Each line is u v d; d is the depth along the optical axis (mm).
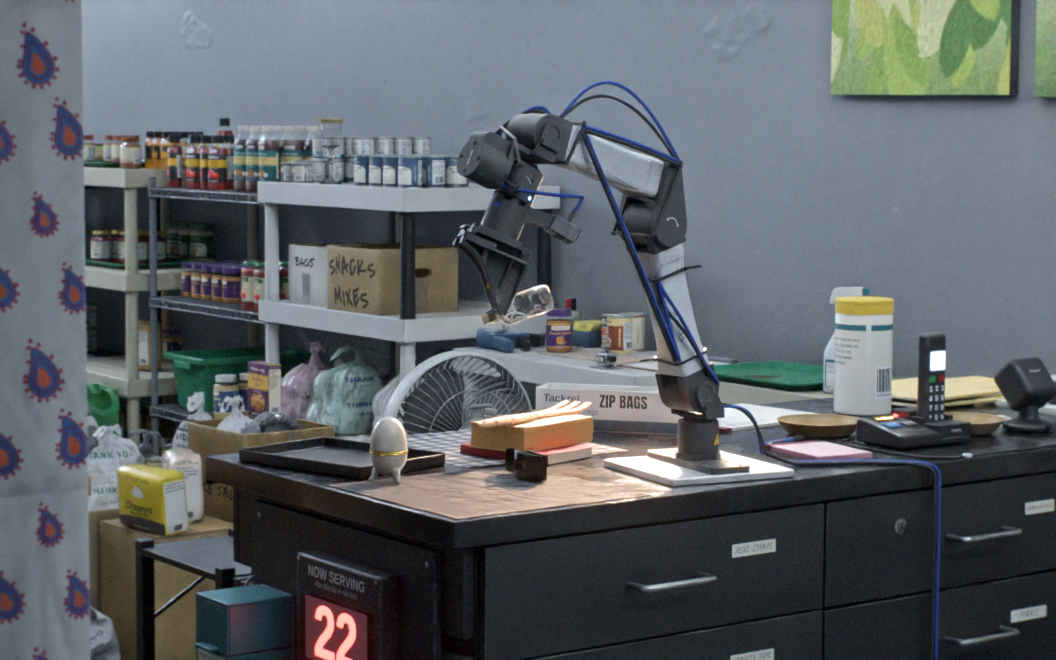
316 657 3231
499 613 3021
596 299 6881
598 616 3124
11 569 1325
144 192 9358
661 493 3193
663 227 3253
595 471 3390
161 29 9158
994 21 5475
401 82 7714
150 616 3814
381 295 6850
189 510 6644
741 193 6313
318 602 3219
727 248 6373
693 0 6440
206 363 7900
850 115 5944
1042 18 5352
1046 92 5353
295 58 8291
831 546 3383
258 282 7526
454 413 5410
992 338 5577
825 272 6052
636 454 3565
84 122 9799
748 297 6311
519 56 7145
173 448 7482
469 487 3225
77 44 1326
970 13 5537
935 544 3490
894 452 3579
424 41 7585
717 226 6404
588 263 6905
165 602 6461
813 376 5959
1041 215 5429
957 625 3563
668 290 3296
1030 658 3673
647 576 3172
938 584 3500
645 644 3179
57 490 1338
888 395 4055
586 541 3101
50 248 1325
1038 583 3671
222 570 3562
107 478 6805
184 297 8131
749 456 3551
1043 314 5439
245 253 8676
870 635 3447
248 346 8530
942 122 5678
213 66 8812
